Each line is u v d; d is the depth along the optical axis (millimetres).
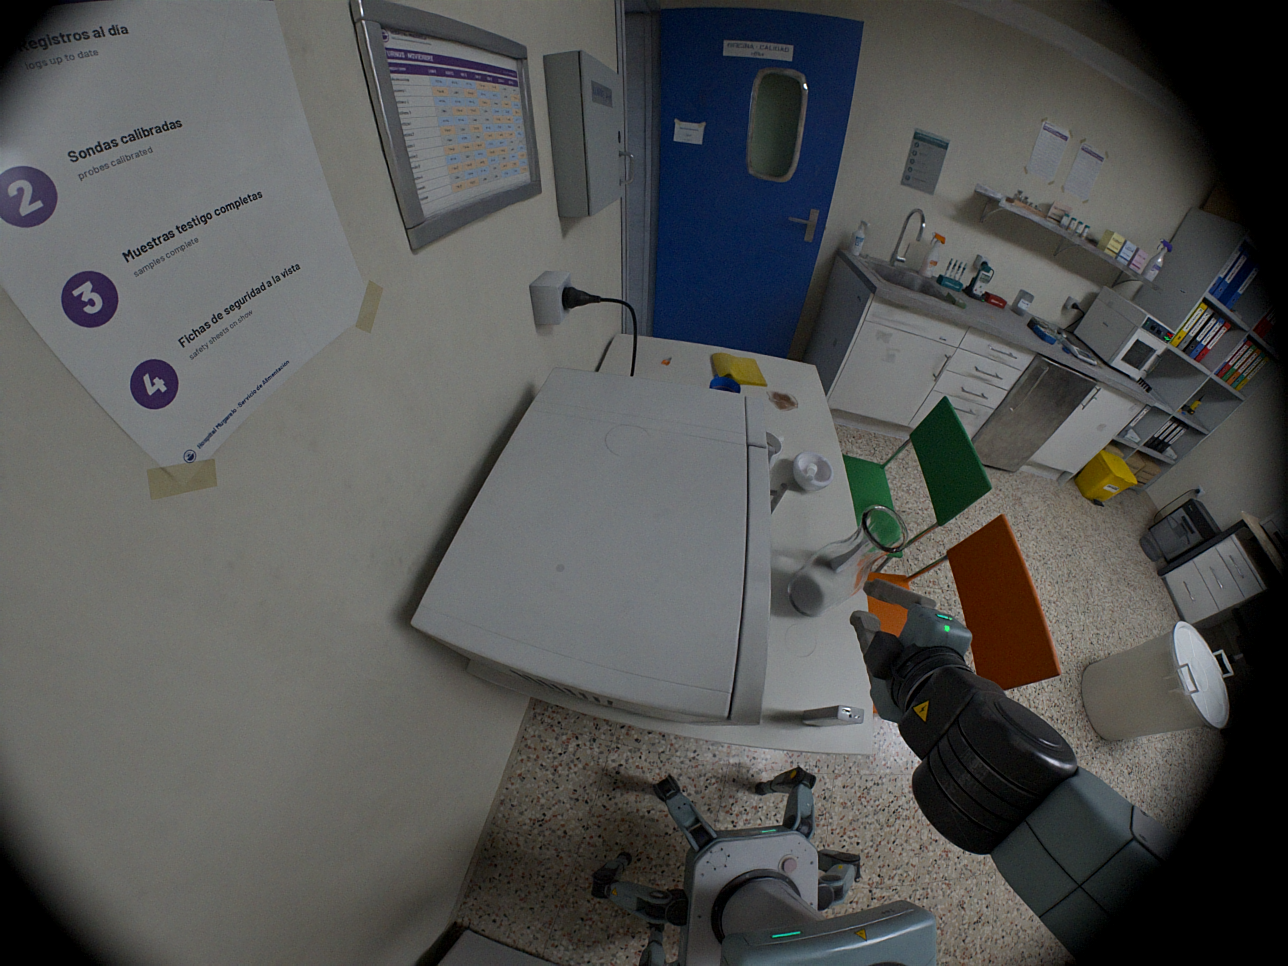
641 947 511
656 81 1216
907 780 709
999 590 486
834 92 926
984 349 1140
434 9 181
